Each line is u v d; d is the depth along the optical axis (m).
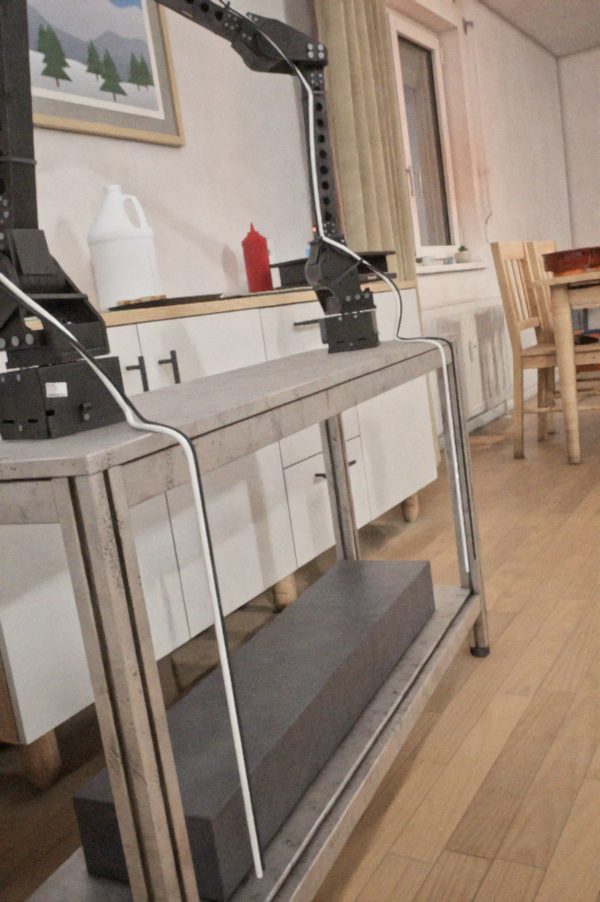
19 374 0.785
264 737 1.018
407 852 1.155
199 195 2.504
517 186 5.296
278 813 1.000
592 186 6.326
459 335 3.963
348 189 2.921
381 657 1.339
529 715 1.470
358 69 2.889
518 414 3.552
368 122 2.978
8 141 0.783
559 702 1.500
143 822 0.689
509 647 1.754
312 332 2.158
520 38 5.464
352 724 1.217
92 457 0.639
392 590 1.465
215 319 1.807
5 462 0.669
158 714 0.696
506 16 5.115
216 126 2.588
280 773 1.010
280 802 1.006
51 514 0.662
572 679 1.578
